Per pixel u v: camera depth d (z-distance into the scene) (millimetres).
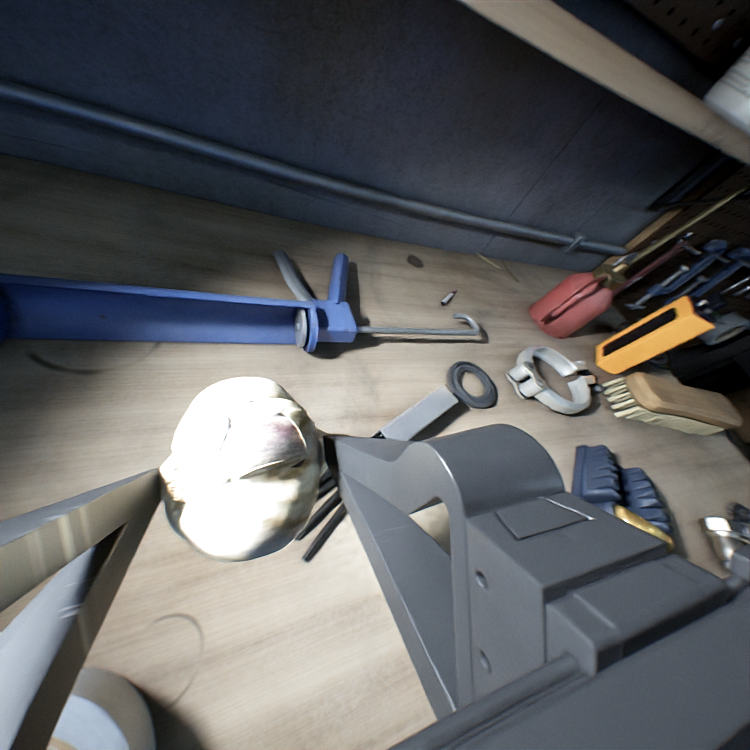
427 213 475
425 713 216
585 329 586
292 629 212
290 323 334
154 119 334
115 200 353
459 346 434
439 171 442
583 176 508
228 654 197
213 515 76
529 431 391
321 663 209
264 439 80
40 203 318
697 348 1461
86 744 137
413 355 391
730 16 346
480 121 401
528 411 411
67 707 140
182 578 207
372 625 229
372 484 73
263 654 202
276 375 306
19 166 332
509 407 402
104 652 181
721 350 1292
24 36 272
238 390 92
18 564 52
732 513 435
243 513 76
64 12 266
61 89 304
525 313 545
